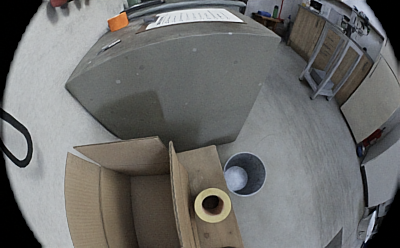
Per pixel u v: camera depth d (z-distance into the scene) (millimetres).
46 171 99
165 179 366
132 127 444
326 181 667
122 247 176
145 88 312
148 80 293
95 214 157
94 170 207
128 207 295
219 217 223
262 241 526
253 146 856
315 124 935
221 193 250
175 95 368
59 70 159
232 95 433
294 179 719
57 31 95
